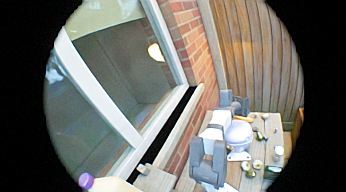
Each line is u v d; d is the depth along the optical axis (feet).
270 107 4.161
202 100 3.264
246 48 3.396
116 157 2.026
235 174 1.831
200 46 3.213
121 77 6.381
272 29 2.707
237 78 4.143
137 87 6.246
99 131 5.358
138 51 4.557
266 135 2.132
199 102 3.089
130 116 6.401
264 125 2.370
